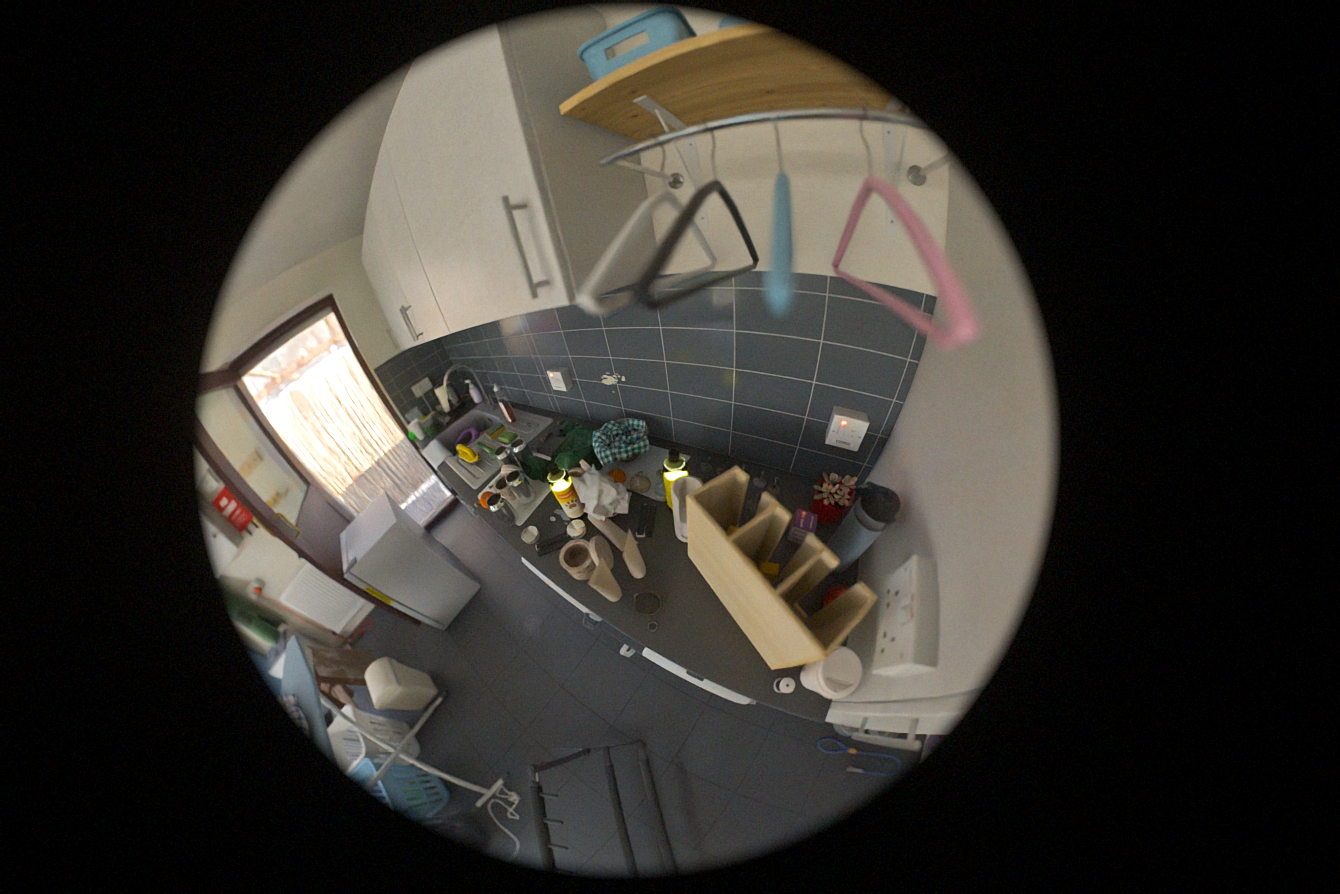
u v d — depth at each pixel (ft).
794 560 1.226
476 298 1.669
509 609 4.596
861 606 0.749
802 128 0.665
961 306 0.189
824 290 1.265
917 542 0.814
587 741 2.514
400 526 3.394
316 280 2.503
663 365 2.467
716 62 0.348
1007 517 0.281
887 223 0.756
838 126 0.538
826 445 1.923
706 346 2.080
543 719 2.830
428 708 2.749
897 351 1.148
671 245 0.581
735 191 1.177
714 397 2.361
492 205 1.021
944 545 0.594
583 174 1.001
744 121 0.479
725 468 2.578
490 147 0.752
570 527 2.309
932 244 0.228
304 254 1.952
